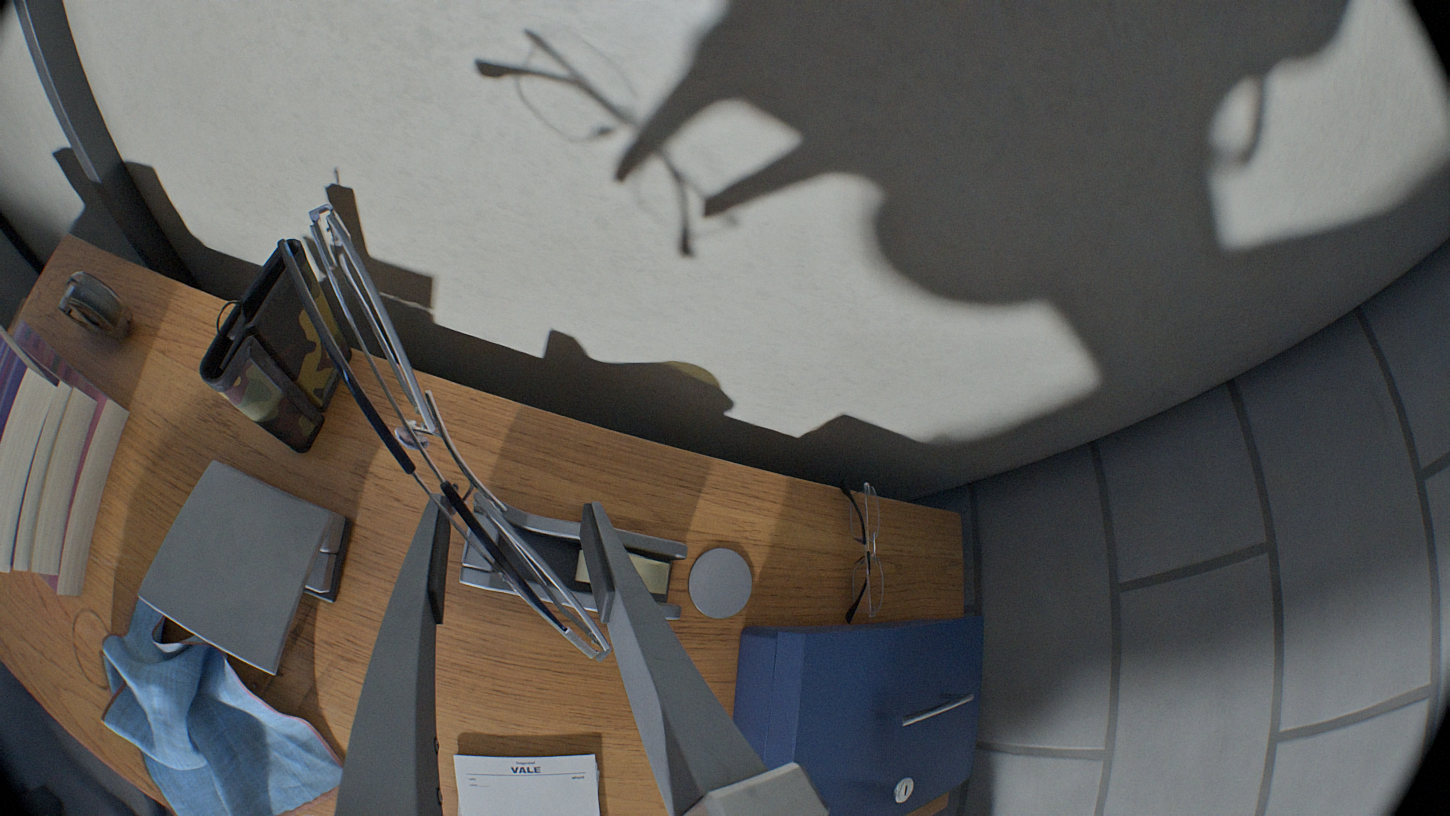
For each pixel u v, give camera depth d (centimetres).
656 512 32.5
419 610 6.1
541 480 29.2
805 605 35.3
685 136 15.8
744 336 28.5
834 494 41.6
